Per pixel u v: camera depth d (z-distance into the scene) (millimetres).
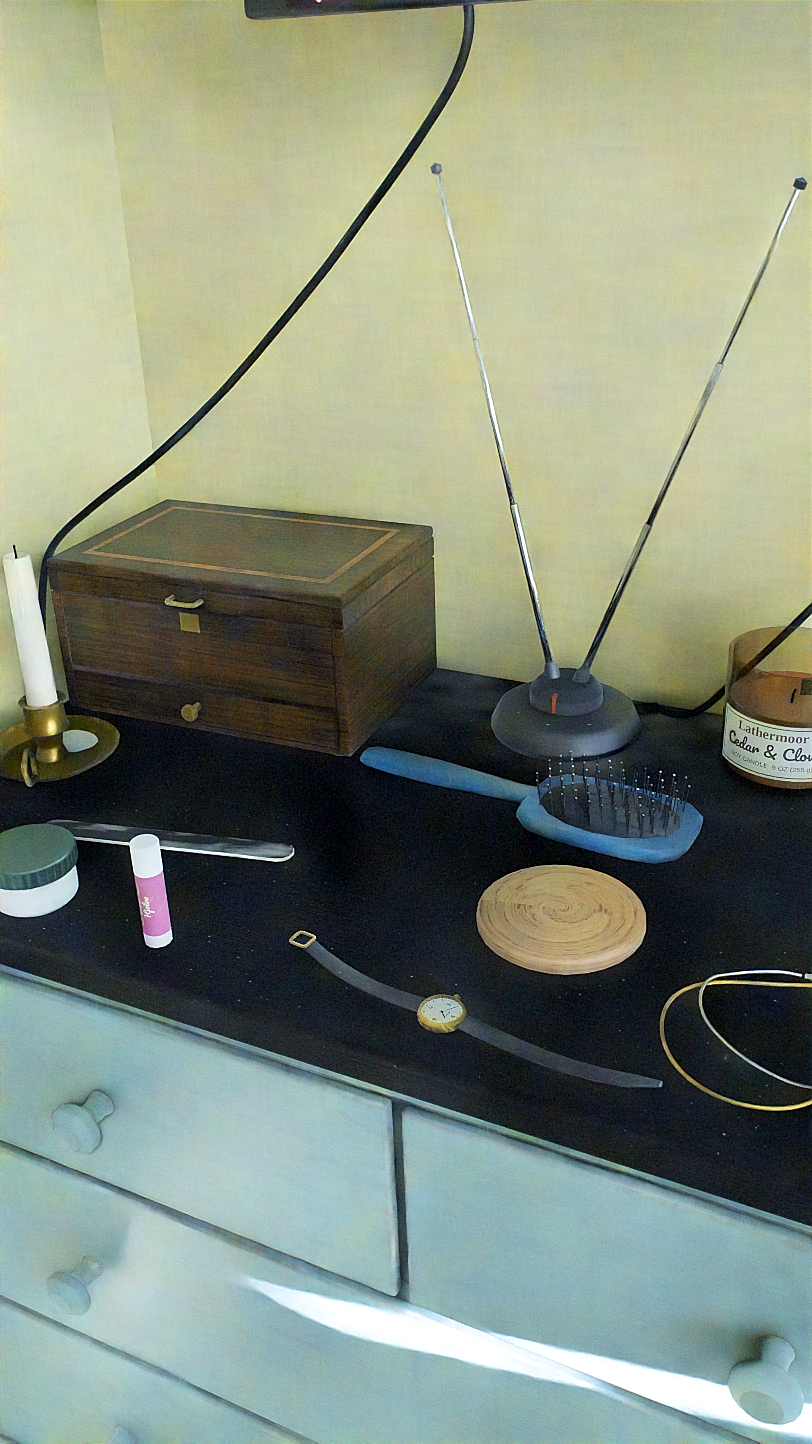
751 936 704
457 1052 627
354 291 959
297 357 1005
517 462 958
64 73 936
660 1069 611
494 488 976
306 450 1038
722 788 852
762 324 838
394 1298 724
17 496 966
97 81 969
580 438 928
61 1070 767
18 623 870
